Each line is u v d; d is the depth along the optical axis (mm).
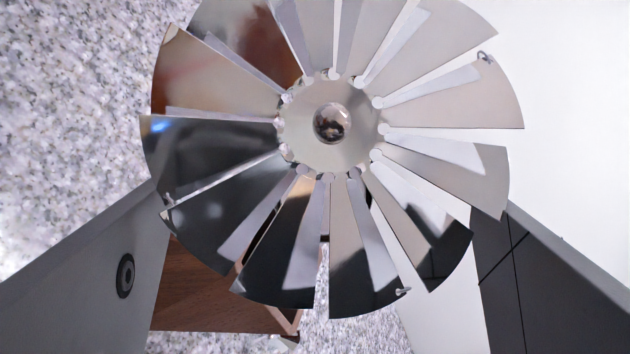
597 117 748
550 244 78
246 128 99
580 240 851
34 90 459
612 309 60
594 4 682
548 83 753
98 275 76
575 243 857
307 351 766
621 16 676
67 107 485
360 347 919
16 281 59
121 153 531
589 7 686
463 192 97
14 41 451
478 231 110
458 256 100
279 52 101
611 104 733
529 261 83
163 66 101
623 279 854
